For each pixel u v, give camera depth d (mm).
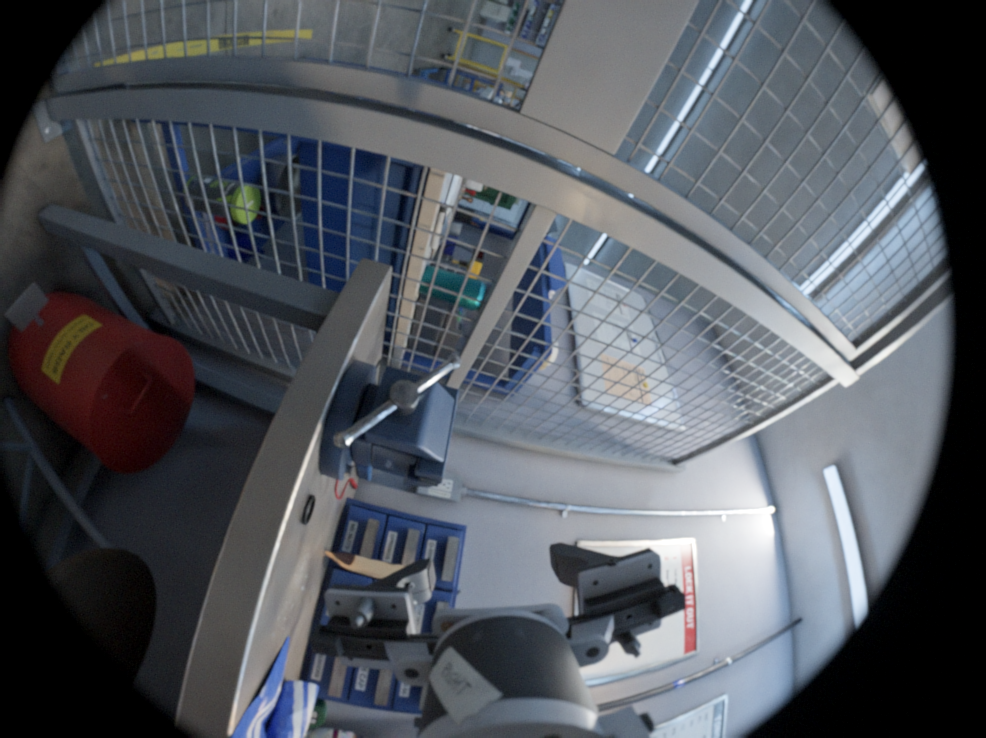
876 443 630
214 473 615
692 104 2428
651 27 183
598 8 183
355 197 627
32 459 224
